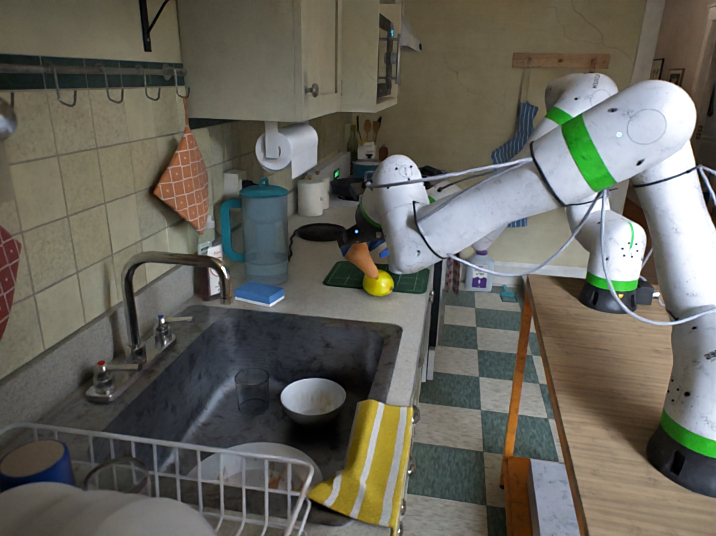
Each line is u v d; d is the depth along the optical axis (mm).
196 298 1441
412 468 1859
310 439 1194
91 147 1029
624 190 3733
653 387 1160
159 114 1249
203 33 1307
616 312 1517
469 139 3816
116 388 993
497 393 2704
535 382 2812
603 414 1062
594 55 3495
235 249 1719
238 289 1431
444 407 2578
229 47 1307
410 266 1015
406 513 1952
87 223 1034
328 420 1194
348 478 789
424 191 1049
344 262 1735
